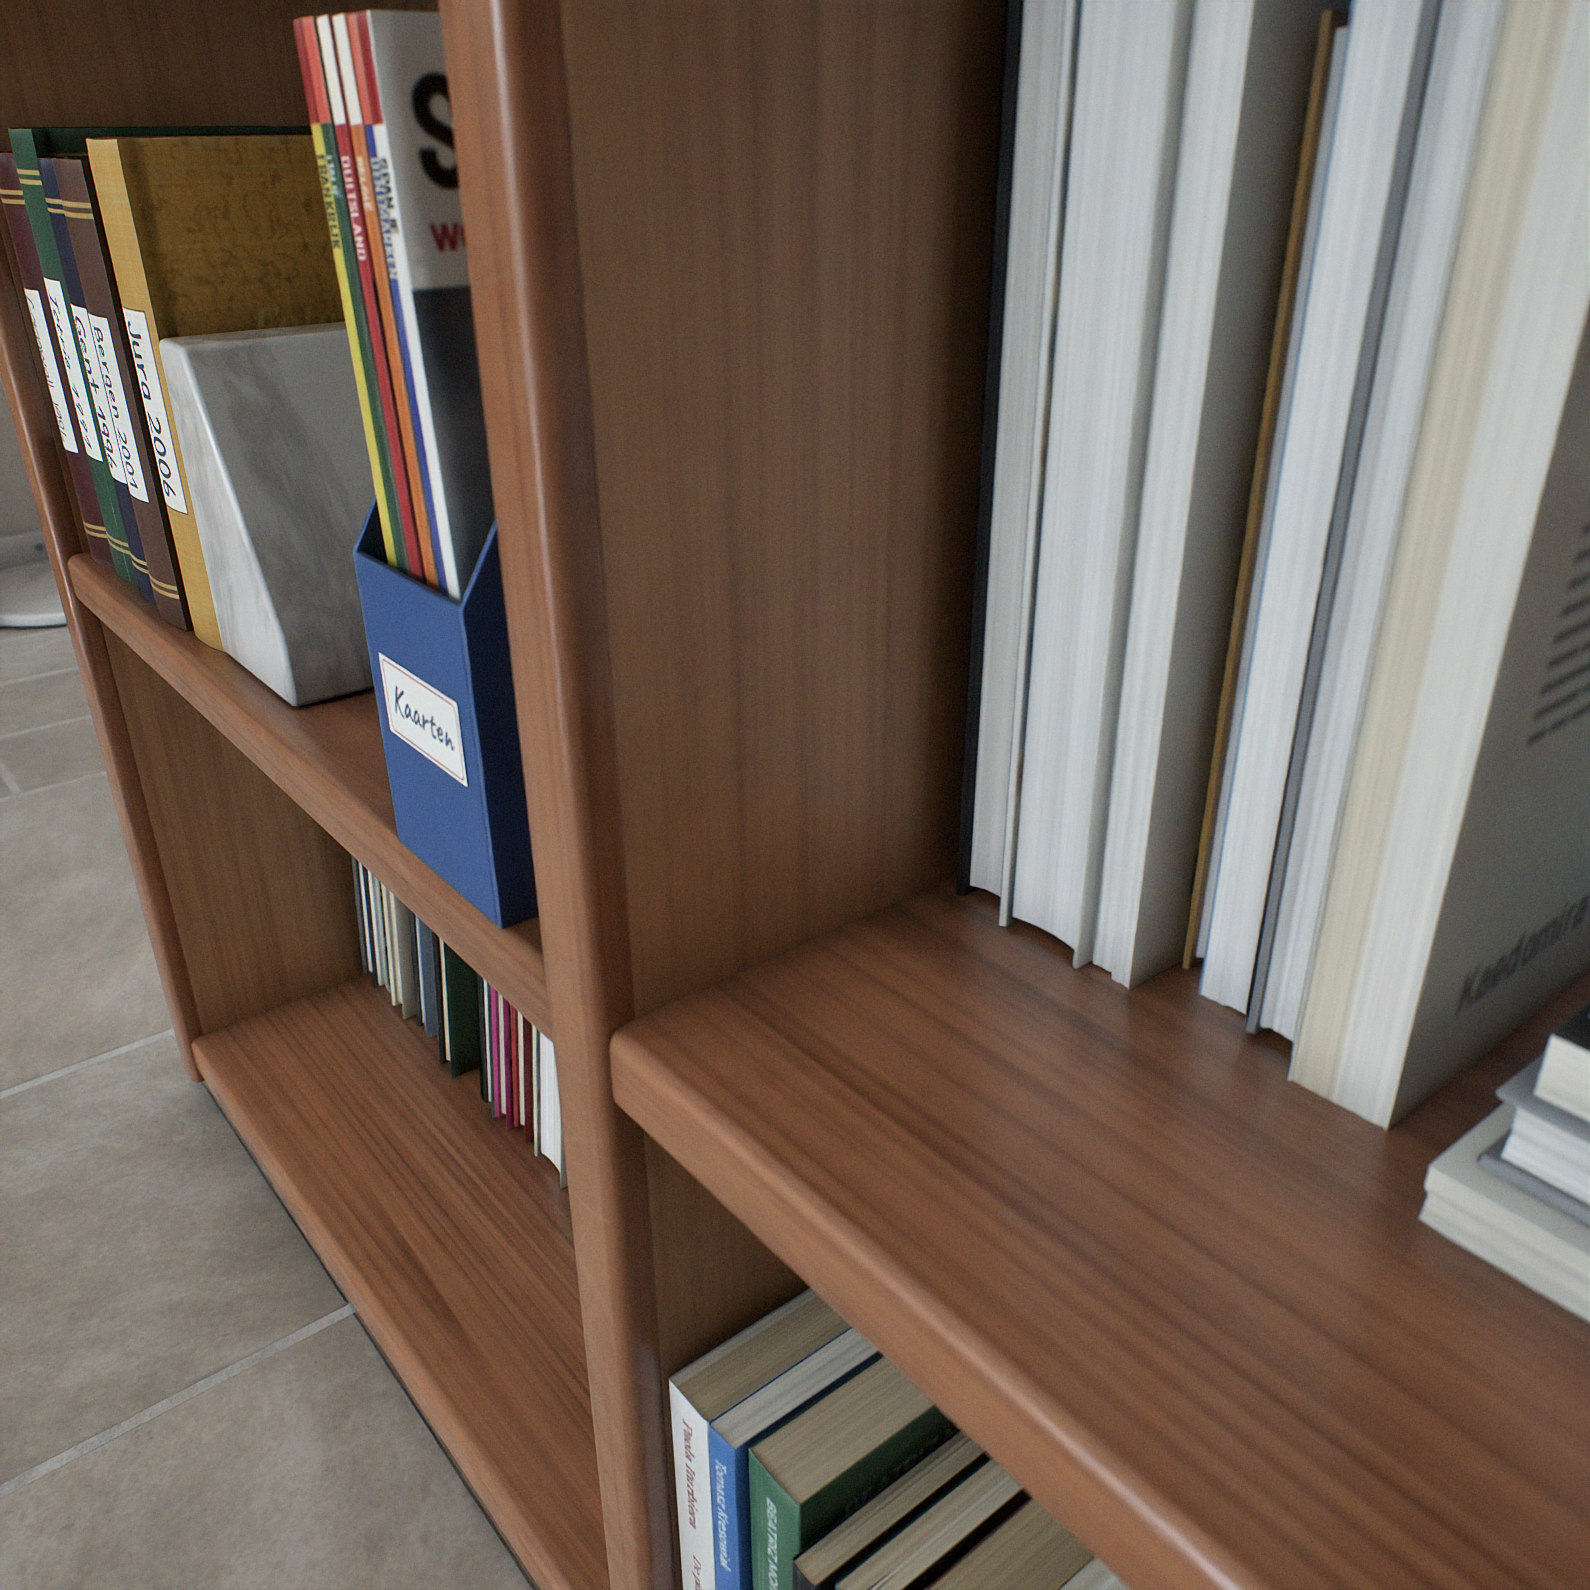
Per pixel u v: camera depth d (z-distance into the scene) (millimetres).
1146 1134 320
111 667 780
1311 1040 329
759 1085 337
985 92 328
